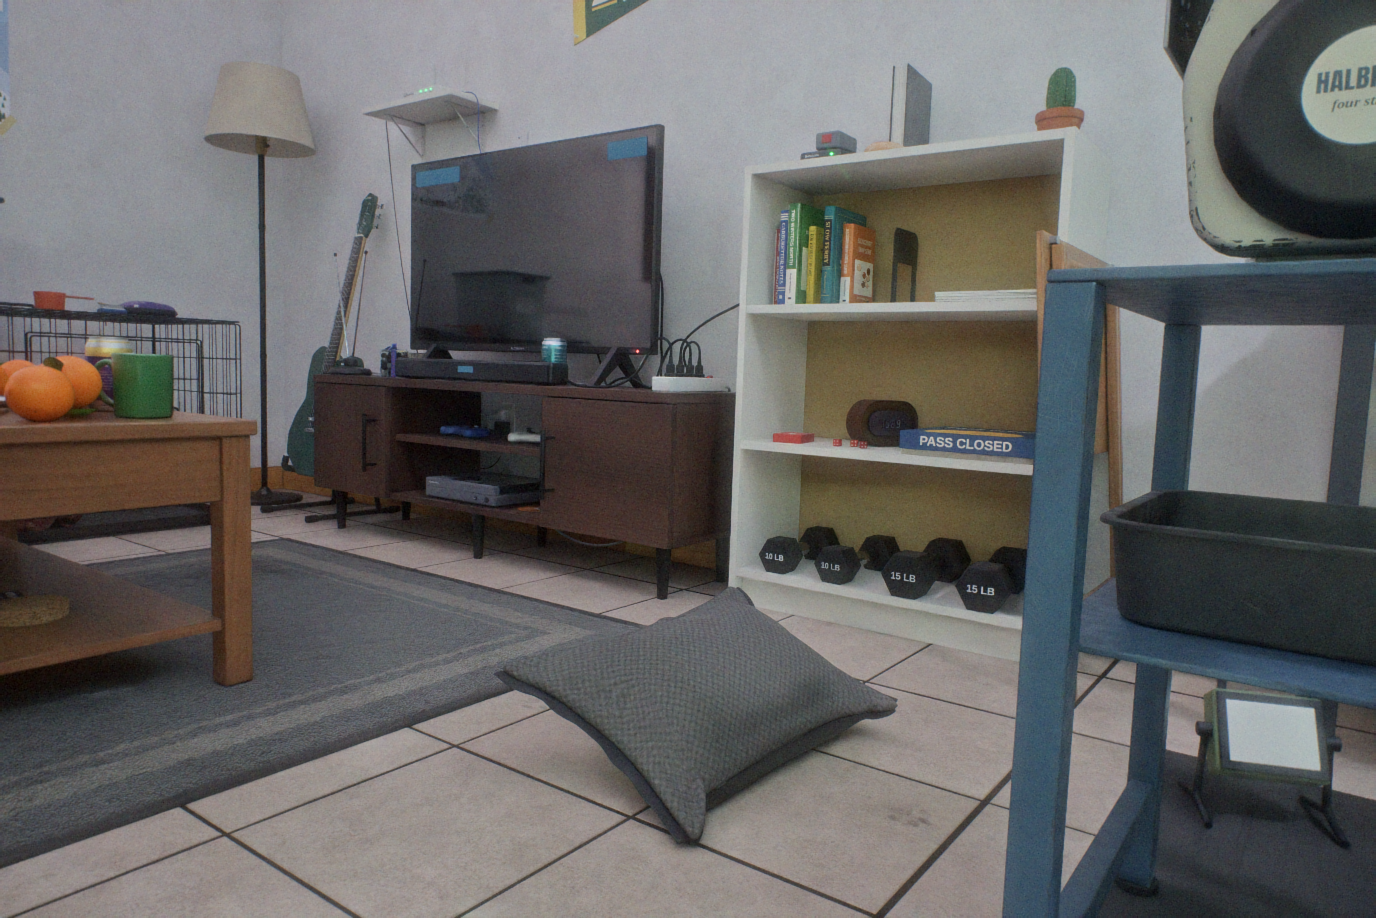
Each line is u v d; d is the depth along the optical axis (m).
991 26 1.968
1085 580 1.918
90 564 2.243
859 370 2.177
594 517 2.165
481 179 2.607
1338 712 1.529
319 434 2.820
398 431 2.656
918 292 2.080
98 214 3.093
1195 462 1.786
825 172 1.956
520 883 0.941
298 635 1.738
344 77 3.327
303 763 1.202
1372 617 0.566
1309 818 1.138
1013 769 0.602
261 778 1.155
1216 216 0.603
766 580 2.034
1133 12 1.805
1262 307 0.694
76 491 1.259
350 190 3.345
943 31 2.029
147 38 3.168
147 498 1.334
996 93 1.969
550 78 2.731
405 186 3.158
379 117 3.006
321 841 1.010
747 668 1.219
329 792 1.124
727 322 2.409
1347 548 0.562
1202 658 0.578
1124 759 1.306
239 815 1.060
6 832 0.995
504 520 2.935
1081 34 1.863
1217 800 1.178
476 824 1.059
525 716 1.389
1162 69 1.781
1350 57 0.528
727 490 2.217
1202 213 0.608
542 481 2.202
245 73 3.105
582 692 1.172
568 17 2.676
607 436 2.127
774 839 1.048
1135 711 0.948
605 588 2.212
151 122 3.201
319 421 2.816
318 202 3.467
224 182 3.419
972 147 1.712
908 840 1.056
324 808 1.084
